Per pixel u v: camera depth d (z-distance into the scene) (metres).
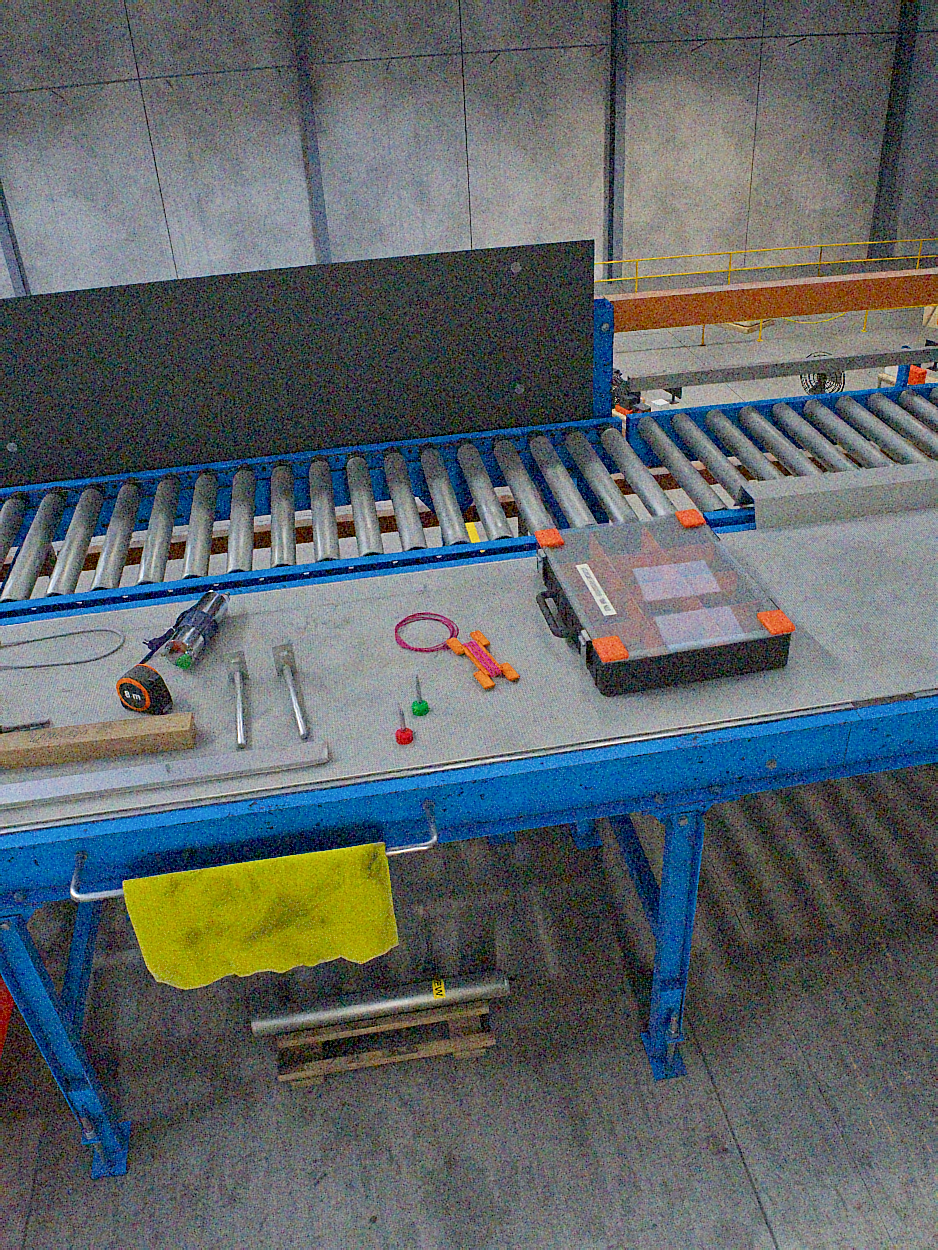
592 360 2.374
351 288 2.191
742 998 1.928
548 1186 1.645
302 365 2.264
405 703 1.514
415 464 2.376
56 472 2.301
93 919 1.782
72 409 2.228
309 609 1.746
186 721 1.446
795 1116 1.722
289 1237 1.594
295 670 1.592
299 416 2.327
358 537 1.988
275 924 1.356
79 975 1.670
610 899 2.151
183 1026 1.935
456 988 1.906
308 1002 1.894
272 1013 1.874
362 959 1.413
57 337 2.139
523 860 2.256
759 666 1.526
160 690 1.507
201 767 1.396
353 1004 1.886
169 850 1.387
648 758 1.442
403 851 1.341
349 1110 1.776
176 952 1.348
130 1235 1.603
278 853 1.424
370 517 2.036
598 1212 1.605
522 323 2.299
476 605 1.731
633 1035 1.875
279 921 1.357
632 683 1.493
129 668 1.625
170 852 1.389
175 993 2.000
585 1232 1.580
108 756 1.439
